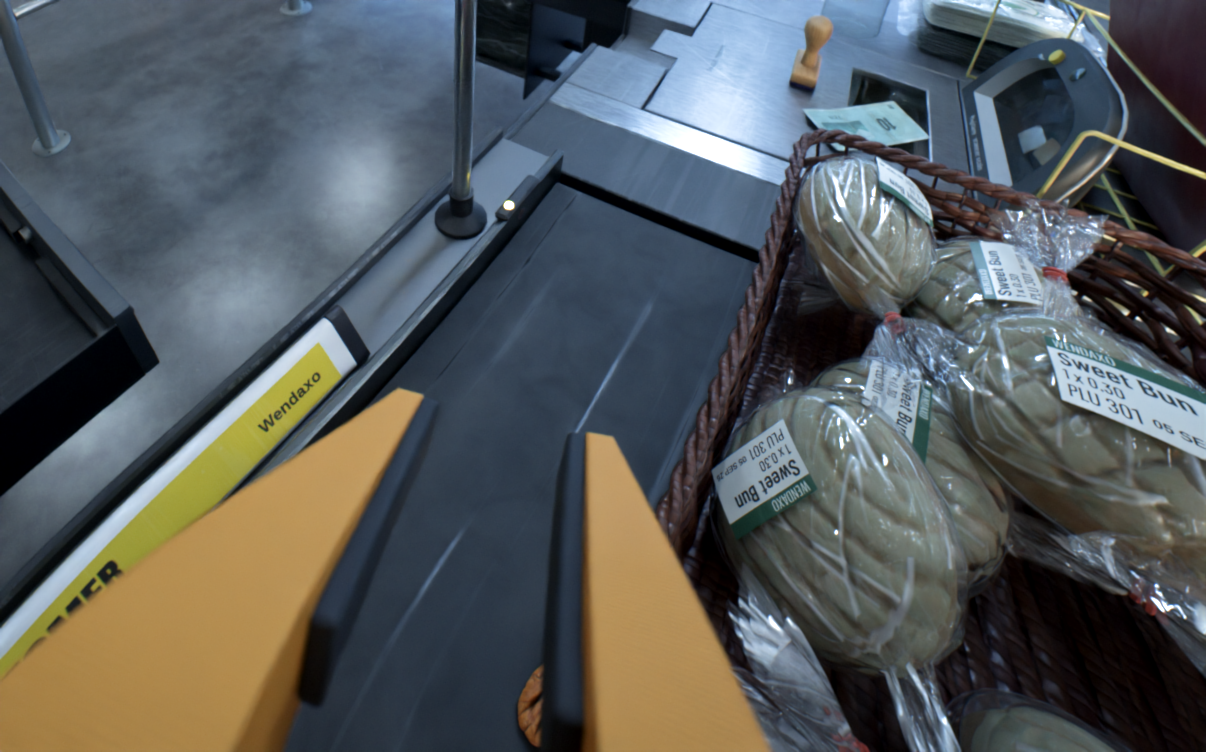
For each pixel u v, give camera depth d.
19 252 0.599
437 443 0.323
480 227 0.455
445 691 0.220
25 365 0.486
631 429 0.329
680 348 0.378
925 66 0.682
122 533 0.233
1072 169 0.407
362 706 0.216
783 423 0.241
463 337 0.389
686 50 0.709
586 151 0.557
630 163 0.543
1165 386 0.222
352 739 0.209
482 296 0.419
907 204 0.329
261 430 0.296
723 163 0.540
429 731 0.211
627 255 0.451
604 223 0.480
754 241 0.459
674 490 0.219
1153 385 0.222
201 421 0.310
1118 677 0.231
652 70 0.672
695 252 0.451
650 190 0.513
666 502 0.218
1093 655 0.233
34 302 0.546
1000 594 0.246
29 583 0.235
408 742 0.209
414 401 0.063
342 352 0.346
